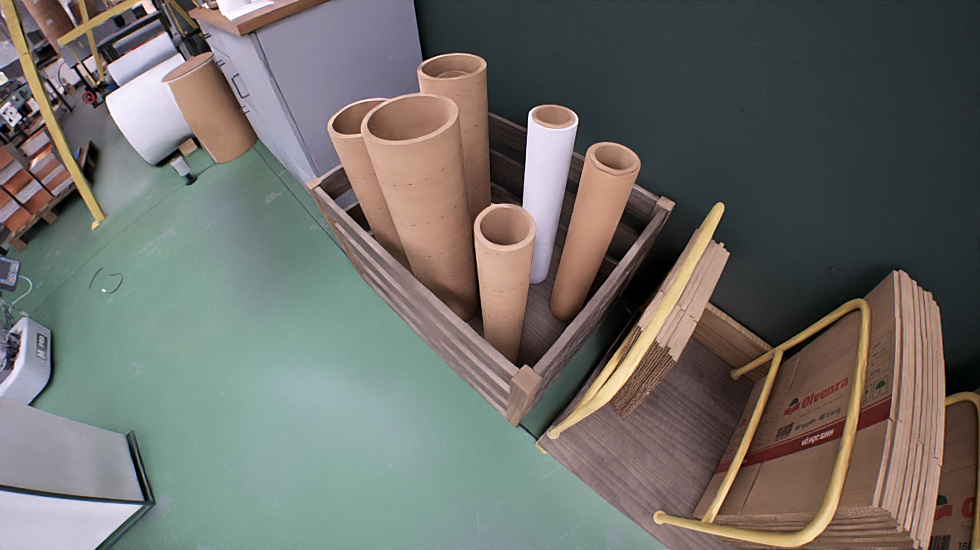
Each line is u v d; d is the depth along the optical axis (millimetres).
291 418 939
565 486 818
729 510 519
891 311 365
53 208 1657
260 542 703
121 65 1808
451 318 610
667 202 763
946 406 370
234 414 934
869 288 492
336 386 1007
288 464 852
